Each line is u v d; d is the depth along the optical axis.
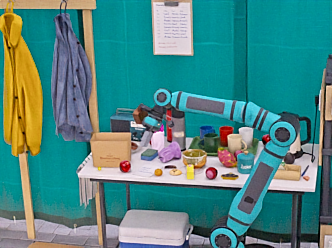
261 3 4.275
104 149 4.015
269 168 3.333
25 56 4.416
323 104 3.821
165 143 4.359
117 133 4.114
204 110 3.342
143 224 4.345
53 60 4.337
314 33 4.234
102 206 4.082
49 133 4.798
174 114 4.156
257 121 3.281
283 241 4.706
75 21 4.531
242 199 3.417
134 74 4.574
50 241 4.907
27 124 4.517
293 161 3.977
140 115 3.464
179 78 4.486
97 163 4.049
